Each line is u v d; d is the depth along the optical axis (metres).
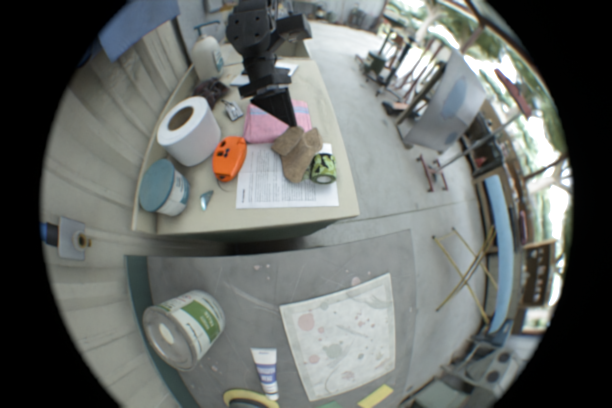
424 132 1.289
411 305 0.272
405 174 1.466
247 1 0.087
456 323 1.102
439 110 0.979
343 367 0.215
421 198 1.427
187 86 0.349
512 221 0.821
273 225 0.322
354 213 0.350
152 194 0.212
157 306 0.115
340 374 0.209
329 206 0.346
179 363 0.090
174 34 0.172
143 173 0.225
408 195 1.405
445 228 1.396
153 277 0.211
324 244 1.179
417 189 1.447
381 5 1.999
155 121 0.280
